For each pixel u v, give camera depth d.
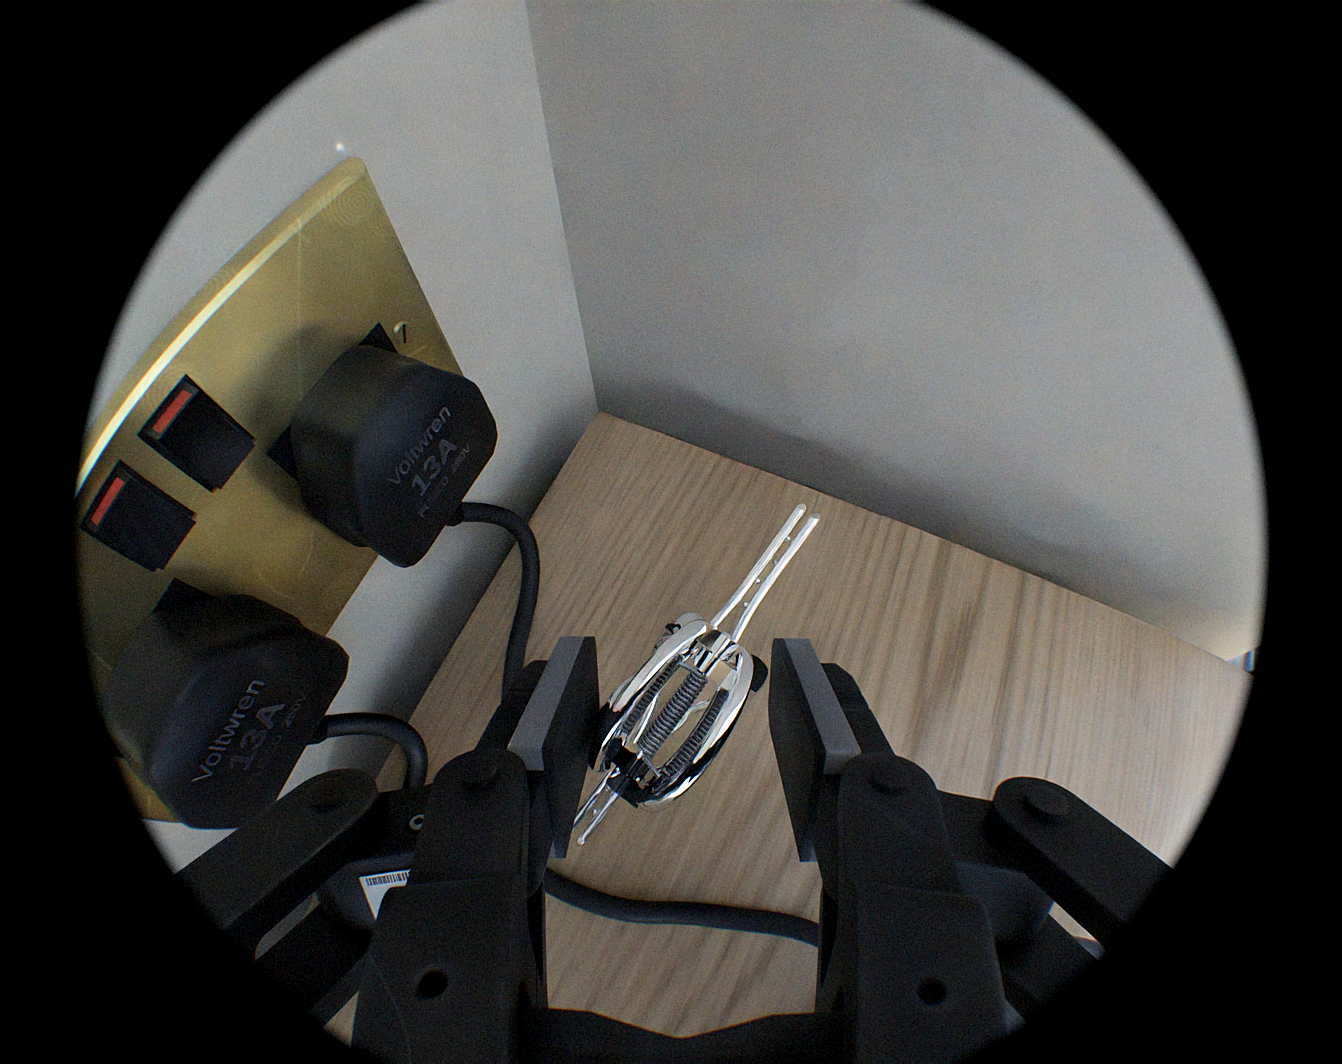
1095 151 0.094
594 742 0.085
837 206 0.136
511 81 0.127
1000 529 0.223
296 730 0.111
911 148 0.115
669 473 0.206
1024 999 0.051
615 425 0.216
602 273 0.194
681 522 0.197
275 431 0.102
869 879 0.050
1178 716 0.165
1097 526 0.193
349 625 0.156
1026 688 0.171
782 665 0.096
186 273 0.076
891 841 0.055
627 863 0.150
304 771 0.157
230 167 0.073
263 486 0.104
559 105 0.140
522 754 0.073
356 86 0.088
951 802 0.066
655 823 0.155
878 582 0.187
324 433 0.104
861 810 0.060
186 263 0.075
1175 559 0.186
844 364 0.184
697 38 0.111
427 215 0.123
